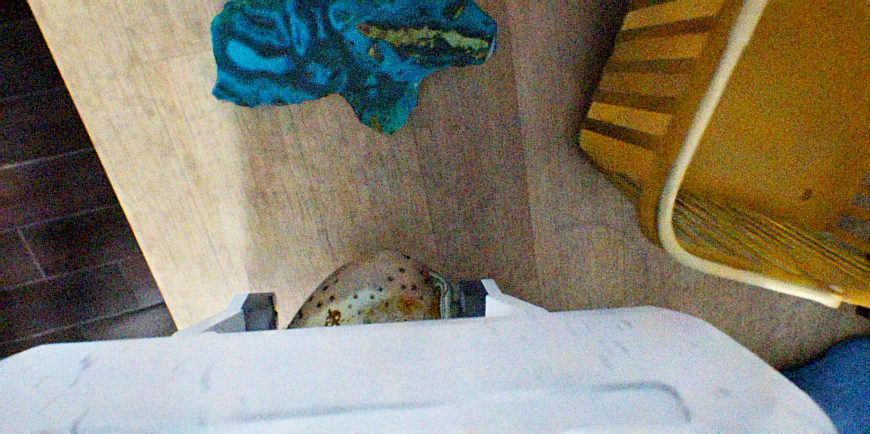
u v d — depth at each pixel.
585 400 0.113
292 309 0.197
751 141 0.209
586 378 0.117
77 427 0.102
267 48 0.157
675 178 0.115
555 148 0.196
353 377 0.118
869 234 0.246
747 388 0.105
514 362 0.123
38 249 1.061
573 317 0.145
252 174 0.176
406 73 0.169
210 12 0.156
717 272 0.127
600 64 0.188
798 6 0.192
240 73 0.158
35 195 1.023
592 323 0.141
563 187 0.203
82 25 0.151
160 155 0.168
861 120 0.216
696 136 0.112
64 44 0.151
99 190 1.044
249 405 0.108
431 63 0.169
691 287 0.235
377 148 0.182
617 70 0.165
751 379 0.107
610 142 0.196
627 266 0.223
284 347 0.130
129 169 0.167
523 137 0.192
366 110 0.170
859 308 0.260
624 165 0.196
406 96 0.171
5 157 0.988
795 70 0.202
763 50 0.196
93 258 1.090
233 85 0.159
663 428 0.086
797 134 0.213
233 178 0.175
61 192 1.031
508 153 0.193
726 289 0.240
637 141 0.141
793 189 0.223
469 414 0.109
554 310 0.223
